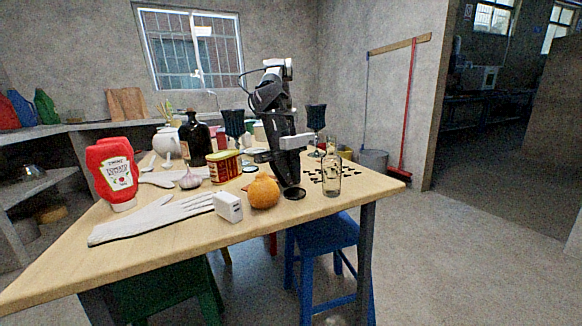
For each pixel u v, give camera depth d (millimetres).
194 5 2501
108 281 304
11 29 1981
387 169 2343
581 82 2333
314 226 830
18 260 1290
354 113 2705
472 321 879
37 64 2106
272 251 1294
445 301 967
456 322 878
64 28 2118
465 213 1637
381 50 2141
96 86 2328
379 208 1771
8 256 1266
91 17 2176
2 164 1798
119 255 329
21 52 2043
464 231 1432
